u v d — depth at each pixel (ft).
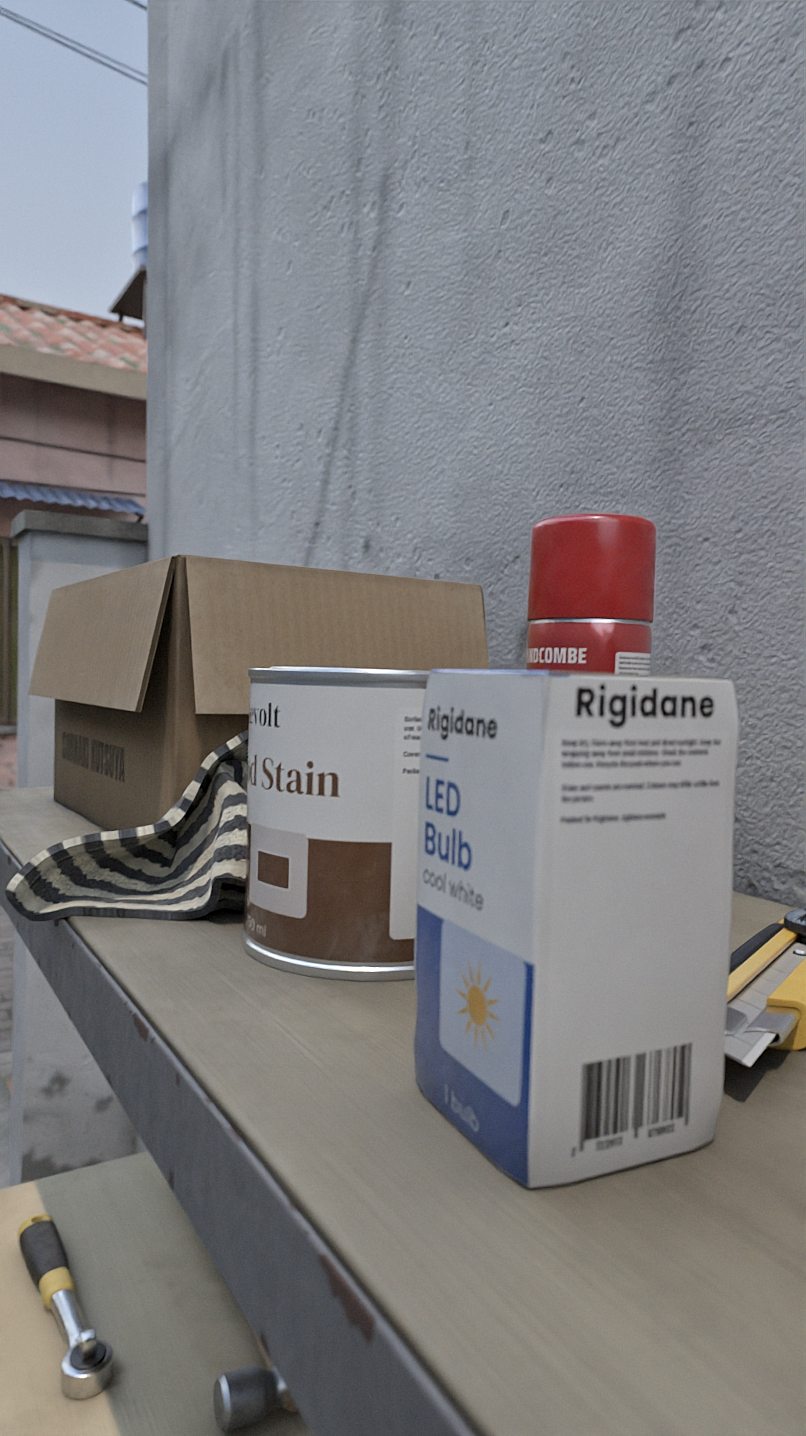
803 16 1.639
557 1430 0.470
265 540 3.748
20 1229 2.559
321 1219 0.640
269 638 1.757
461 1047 0.753
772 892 1.678
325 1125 0.766
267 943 1.178
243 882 1.346
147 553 5.258
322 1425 0.606
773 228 1.682
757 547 1.705
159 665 1.787
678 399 1.868
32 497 17.343
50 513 4.964
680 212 1.868
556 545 1.489
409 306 2.770
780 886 1.663
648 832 0.699
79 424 18.716
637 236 1.969
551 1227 0.636
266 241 3.722
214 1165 0.789
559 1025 0.673
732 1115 0.809
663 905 0.710
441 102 2.621
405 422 2.791
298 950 1.144
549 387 2.213
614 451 2.023
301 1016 1.004
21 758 5.235
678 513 1.866
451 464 2.576
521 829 0.677
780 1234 0.639
